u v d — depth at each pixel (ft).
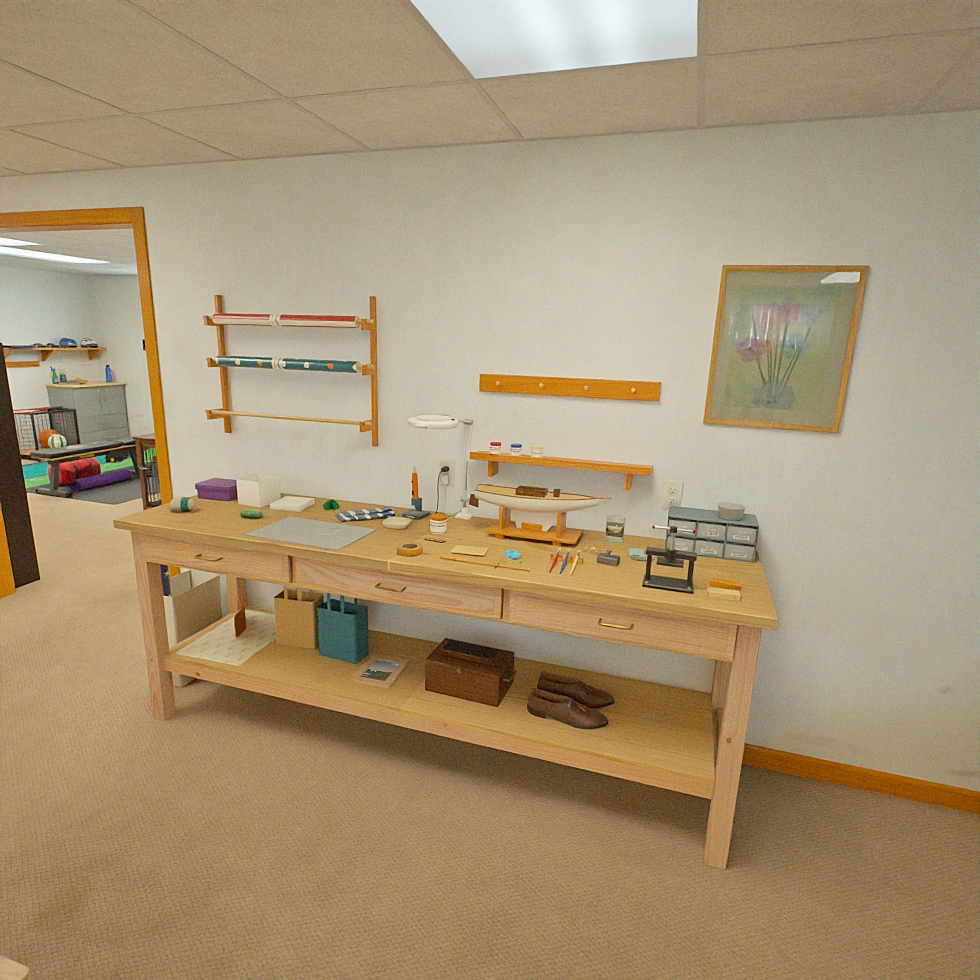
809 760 7.771
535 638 8.633
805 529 7.210
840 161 6.310
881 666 7.290
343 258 8.244
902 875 6.402
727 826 6.270
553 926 5.724
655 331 7.232
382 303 8.215
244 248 8.673
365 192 7.944
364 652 8.463
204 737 8.238
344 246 8.201
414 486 8.185
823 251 6.532
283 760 7.841
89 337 27.820
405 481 8.713
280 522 7.843
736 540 6.962
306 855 6.421
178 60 5.364
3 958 2.834
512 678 7.546
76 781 7.368
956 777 7.310
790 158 6.438
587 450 7.802
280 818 6.901
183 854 6.387
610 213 7.096
